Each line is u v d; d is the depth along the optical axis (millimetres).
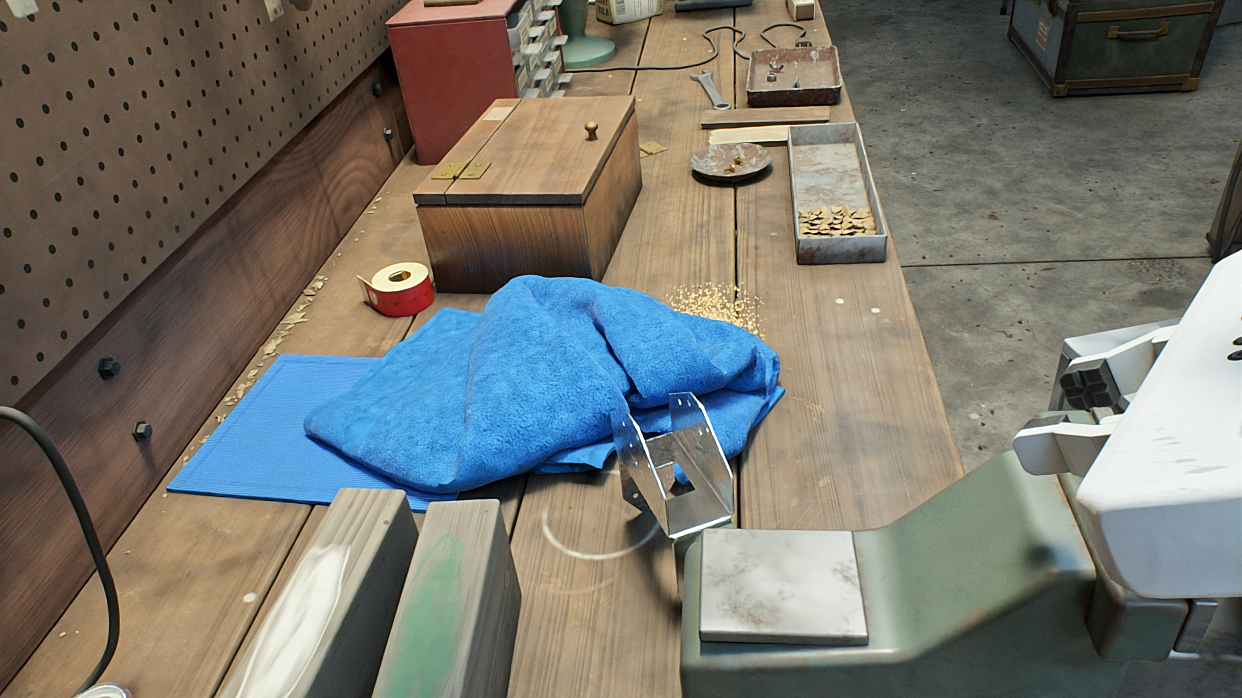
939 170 3033
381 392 754
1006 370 2108
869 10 4709
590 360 660
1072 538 354
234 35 789
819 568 418
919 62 3954
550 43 1391
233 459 712
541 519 626
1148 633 327
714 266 894
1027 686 381
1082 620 352
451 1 1124
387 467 658
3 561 550
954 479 617
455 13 1094
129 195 649
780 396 708
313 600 470
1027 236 2610
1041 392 2030
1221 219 2132
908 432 661
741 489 631
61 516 597
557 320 702
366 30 1074
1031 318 2270
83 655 567
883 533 435
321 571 487
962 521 398
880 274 848
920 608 389
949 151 3151
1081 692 379
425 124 1163
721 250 920
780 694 403
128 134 649
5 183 538
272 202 879
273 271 879
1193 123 3136
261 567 616
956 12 4524
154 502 684
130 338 670
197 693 535
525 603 566
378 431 684
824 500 613
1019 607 352
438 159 1191
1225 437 248
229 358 801
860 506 605
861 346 756
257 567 616
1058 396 1011
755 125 1182
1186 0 3187
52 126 576
